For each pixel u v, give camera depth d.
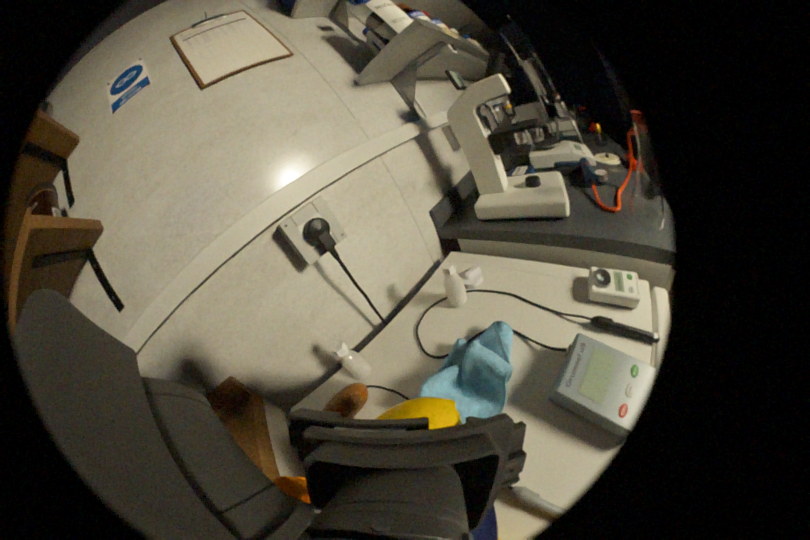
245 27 0.196
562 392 0.072
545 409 0.087
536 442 0.064
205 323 0.294
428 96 0.451
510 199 0.296
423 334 0.320
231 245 0.284
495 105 0.217
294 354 0.372
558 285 0.182
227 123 0.263
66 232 0.078
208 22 0.141
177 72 0.178
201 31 0.149
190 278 0.259
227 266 0.304
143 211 0.222
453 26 0.359
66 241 0.084
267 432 0.247
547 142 0.306
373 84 0.369
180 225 0.259
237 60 0.224
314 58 0.298
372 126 0.382
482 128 0.276
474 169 0.360
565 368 0.087
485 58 0.295
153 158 0.213
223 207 0.289
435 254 0.505
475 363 0.182
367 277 0.420
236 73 0.241
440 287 0.388
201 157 0.257
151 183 0.221
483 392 0.166
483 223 0.379
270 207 0.302
